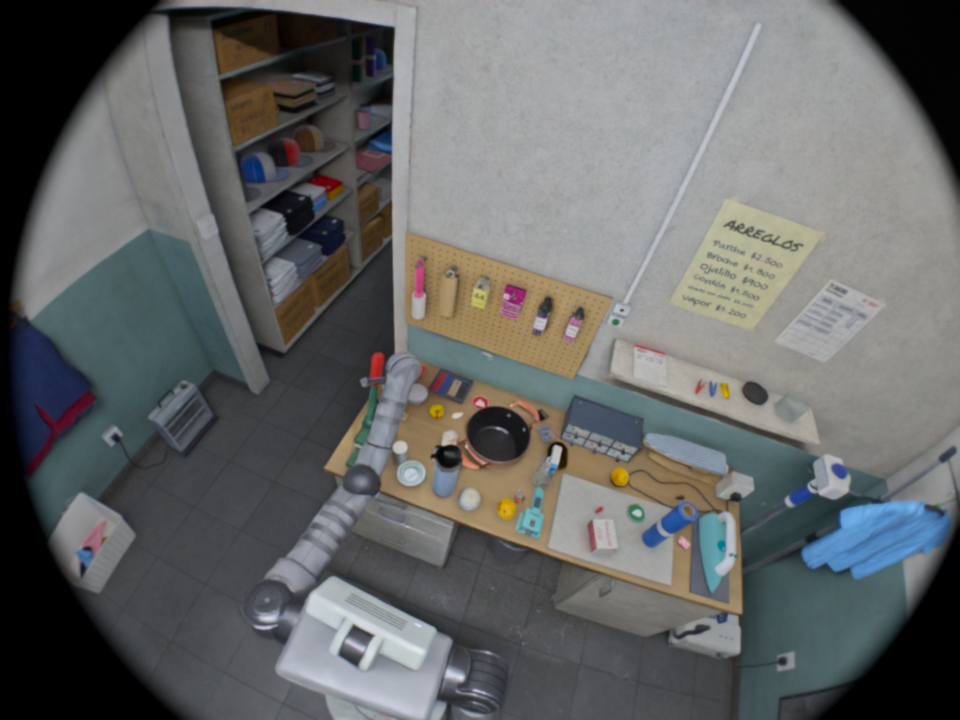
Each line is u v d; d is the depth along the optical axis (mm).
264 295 2356
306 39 1898
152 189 1594
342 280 3179
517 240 1288
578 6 831
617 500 1538
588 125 1003
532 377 1707
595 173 1080
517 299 1384
